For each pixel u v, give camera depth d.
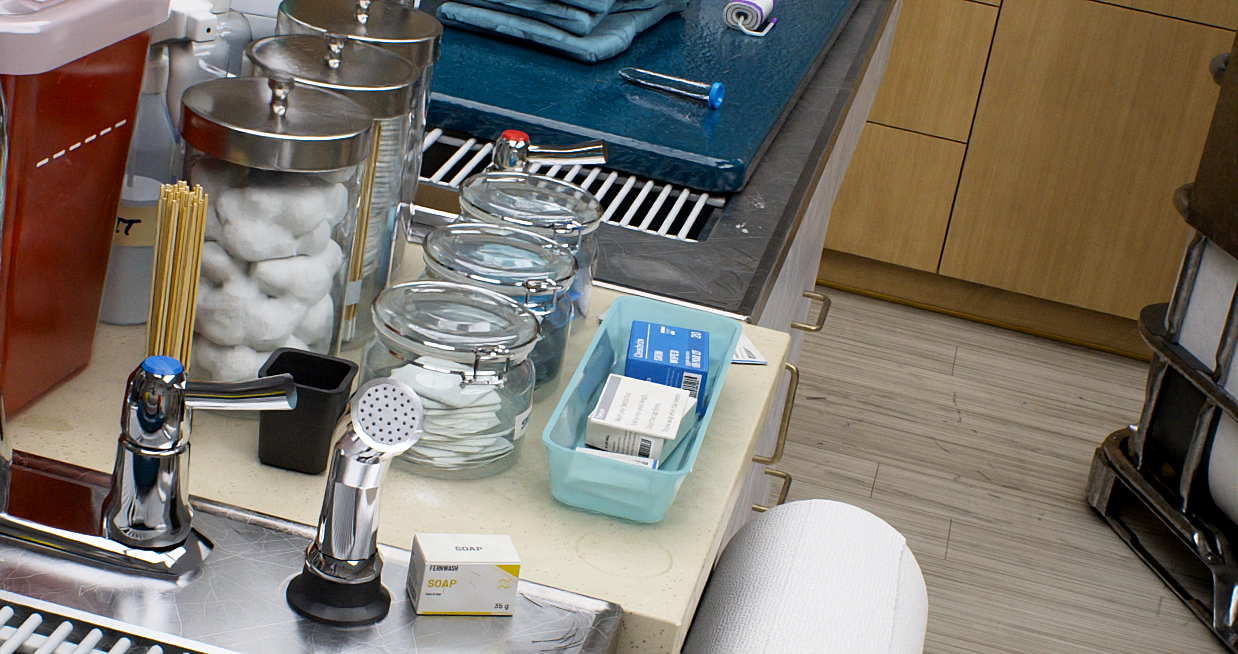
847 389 3.979
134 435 1.143
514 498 1.312
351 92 1.382
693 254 1.745
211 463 1.287
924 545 3.460
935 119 4.240
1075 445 3.922
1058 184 4.235
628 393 1.413
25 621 1.106
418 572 1.173
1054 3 4.123
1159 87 4.136
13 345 1.260
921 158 4.271
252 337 1.323
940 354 4.212
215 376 1.333
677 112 1.987
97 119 1.273
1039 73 4.172
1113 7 4.104
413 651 1.137
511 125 1.907
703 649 1.397
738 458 1.416
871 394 3.976
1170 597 3.441
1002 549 3.494
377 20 1.530
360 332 1.463
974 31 4.169
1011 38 4.160
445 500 1.295
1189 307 3.469
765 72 2.161
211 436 1.319
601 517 1.309
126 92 1.299
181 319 1.270
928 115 4.240
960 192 4.278
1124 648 3.263
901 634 1.473
